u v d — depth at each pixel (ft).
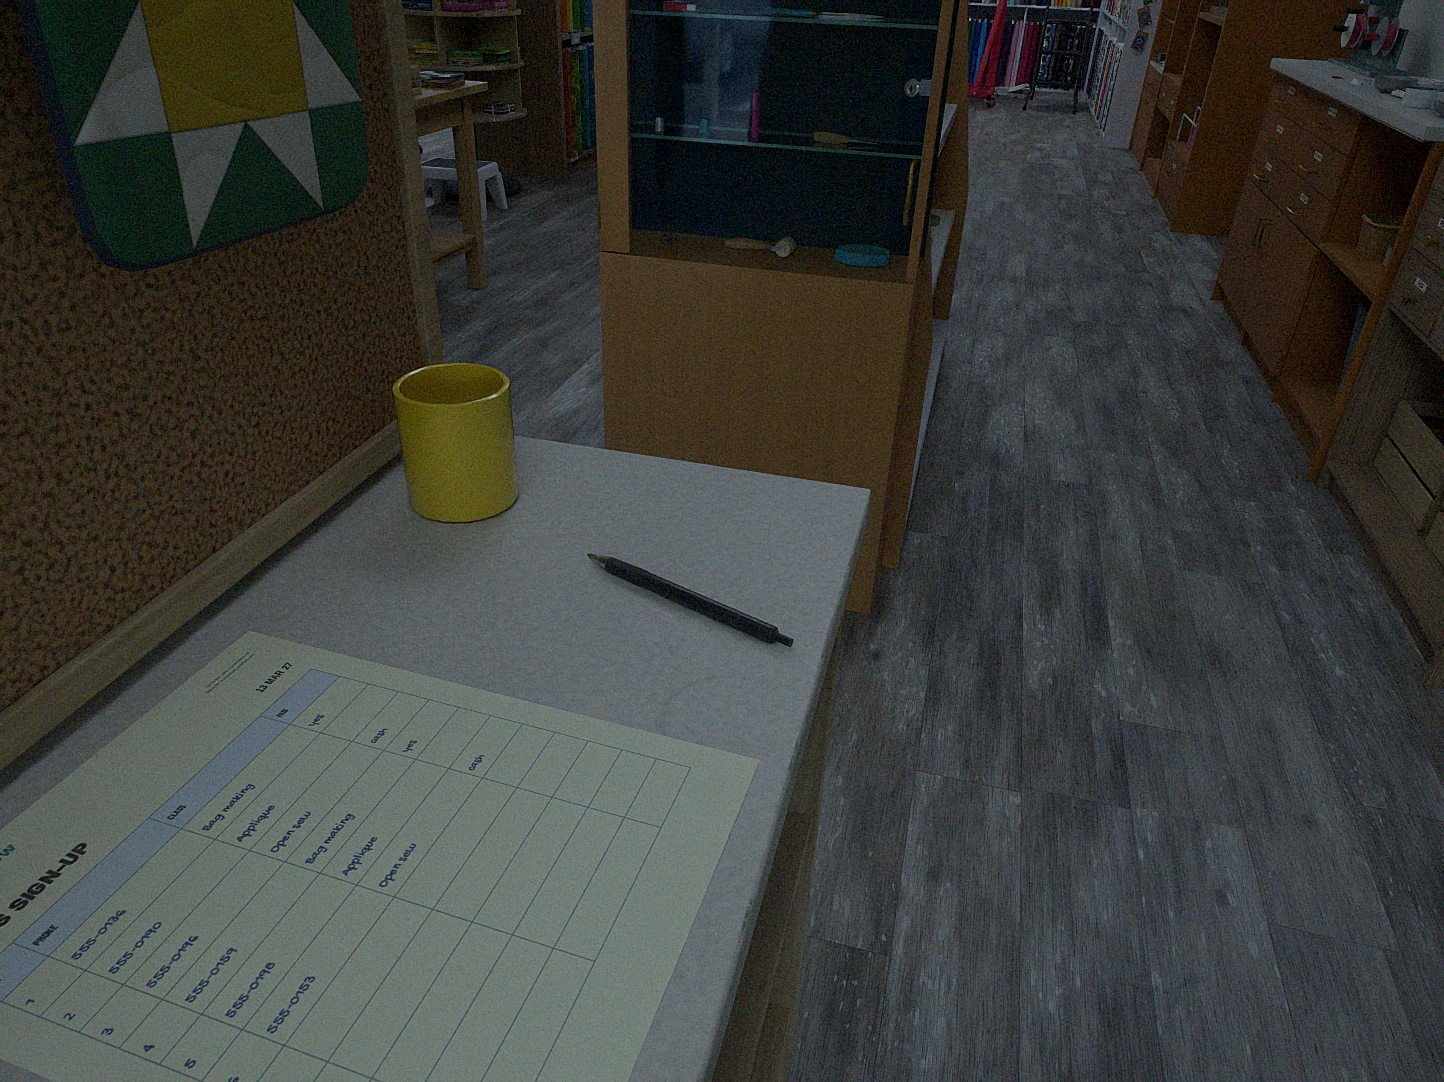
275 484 1.859
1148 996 4.509
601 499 2.142
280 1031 1.089
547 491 2.166
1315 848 5.290
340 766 1.435
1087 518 8.302
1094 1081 4.162
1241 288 12.259
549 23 17.728
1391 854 5.270
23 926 1.192
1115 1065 4.225
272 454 1.837
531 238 15.400
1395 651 6.826
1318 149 10.215
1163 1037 4.341
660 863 1.302
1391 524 7.774
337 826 1.339
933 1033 4.325
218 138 1.477
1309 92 10.833
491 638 1.709
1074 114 28.956
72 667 1.459
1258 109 15.793
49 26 1.191
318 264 1.877
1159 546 7.944
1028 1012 4.424
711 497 2.164
